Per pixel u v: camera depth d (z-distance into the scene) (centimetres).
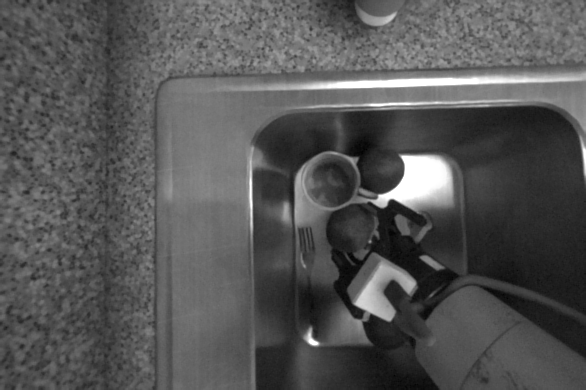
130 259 20.8
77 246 18.4
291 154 32.3
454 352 13.6
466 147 33.7
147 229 20.9
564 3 21.6
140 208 21.0
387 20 20.8
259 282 22.2
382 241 24.7
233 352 20.2
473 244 35.9
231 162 20.9
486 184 32.9
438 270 18.3
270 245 26.0
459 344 13.6
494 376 11.8
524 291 15.5
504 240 30.1
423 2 21.7
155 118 21.0
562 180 22.9
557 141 23.1
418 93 21.1
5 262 14.3
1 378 14.0
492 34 21.5
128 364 20.4
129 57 21.6
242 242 20.6
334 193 37.4
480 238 34.4
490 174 32.1
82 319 18.6
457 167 38.0
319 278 37.4
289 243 35.2
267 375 23.6
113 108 21.4
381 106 21.1
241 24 21.7
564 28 21.5
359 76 21.0
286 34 21.6
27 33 15.7
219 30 21.6
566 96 21.0
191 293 20.4
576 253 21.9
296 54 21.5
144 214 21.0
